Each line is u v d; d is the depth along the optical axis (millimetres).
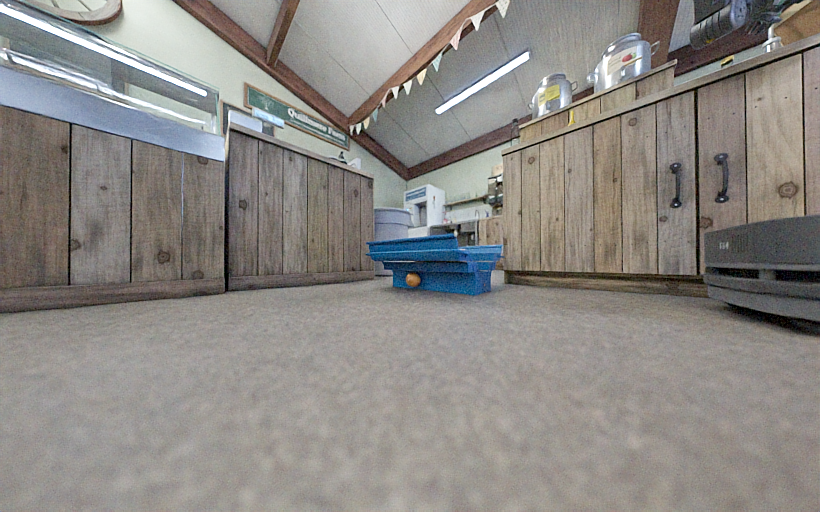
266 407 216
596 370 287
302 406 217
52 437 180
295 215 1302
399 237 2128
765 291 457
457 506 128
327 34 2868
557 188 1141
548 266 1169
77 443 174
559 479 144
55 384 258
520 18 2389
